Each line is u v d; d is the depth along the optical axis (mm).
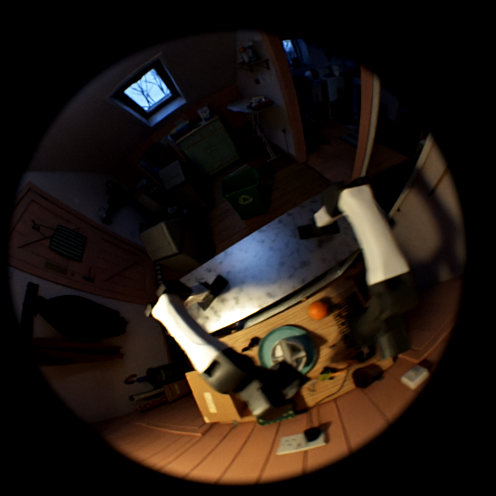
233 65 1112
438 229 446
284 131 1605
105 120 977
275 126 1731
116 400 708
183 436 410
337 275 1116
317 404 410
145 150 2033
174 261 1384
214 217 2108
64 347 570
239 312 681
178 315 288
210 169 2438
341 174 1554
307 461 148
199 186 1936
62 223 1007
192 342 253
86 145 1075
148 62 598
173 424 528
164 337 1662
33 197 658
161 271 2142
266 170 2071
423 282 690
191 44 586
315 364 492
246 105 1435
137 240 2125
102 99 693
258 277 708
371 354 393
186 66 879
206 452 282
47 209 835
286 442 254
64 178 1080
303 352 467
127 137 1530
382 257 179
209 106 1801
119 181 2208
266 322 645
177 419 597
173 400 1019
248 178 1573
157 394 1053
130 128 1403
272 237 753
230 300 721
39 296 532
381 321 183
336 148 1724
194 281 846
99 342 923
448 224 357
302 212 735
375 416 179
